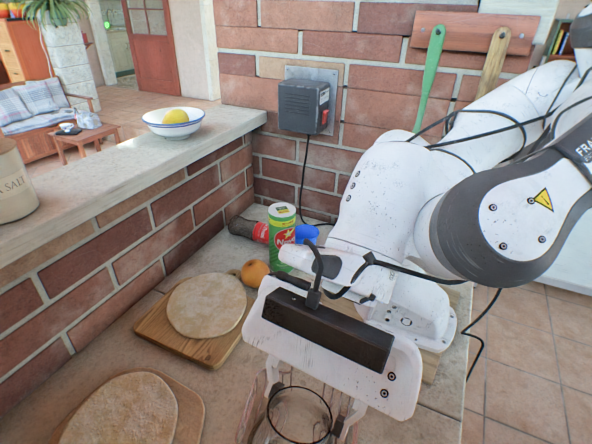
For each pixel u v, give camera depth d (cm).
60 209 54.5
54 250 59.9
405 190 36.5
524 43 67.1
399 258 37.0
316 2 82.2
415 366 33.6
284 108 90.2
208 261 94.6
